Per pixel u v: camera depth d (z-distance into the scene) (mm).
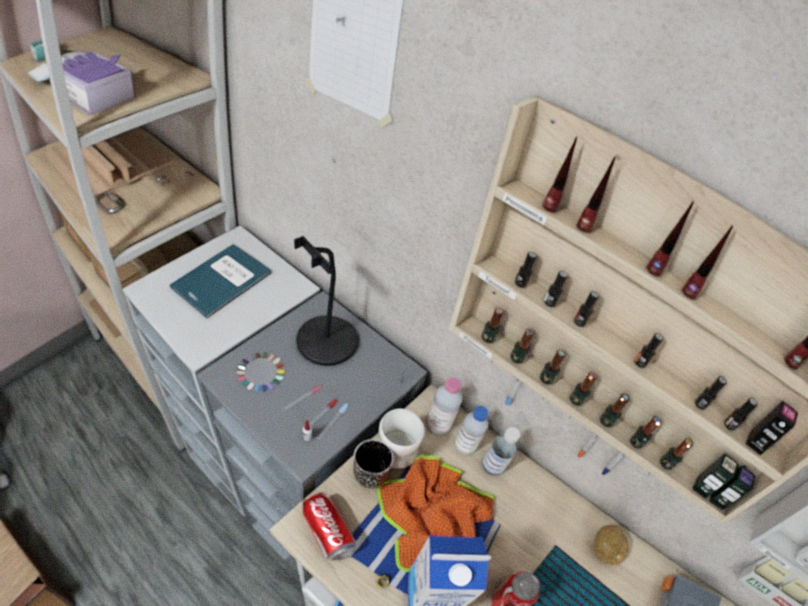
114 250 1141
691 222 591
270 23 922
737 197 543
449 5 667
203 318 1138
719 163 540
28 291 1709
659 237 632
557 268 771
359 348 1149
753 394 635
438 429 1063
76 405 1833
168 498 1659
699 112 526
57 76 773
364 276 1138
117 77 943
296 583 1538
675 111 545
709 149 540
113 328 1772
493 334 888
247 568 1543
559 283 743
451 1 661
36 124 1406
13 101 1245
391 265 1056
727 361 643
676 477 756
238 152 1237
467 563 658
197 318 1135
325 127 975
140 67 1133
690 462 769
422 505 933
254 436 956
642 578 891
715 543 822
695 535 849
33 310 1770
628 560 917
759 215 534
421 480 957
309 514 862
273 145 1120
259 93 1059
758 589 760
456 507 923
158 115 1014
